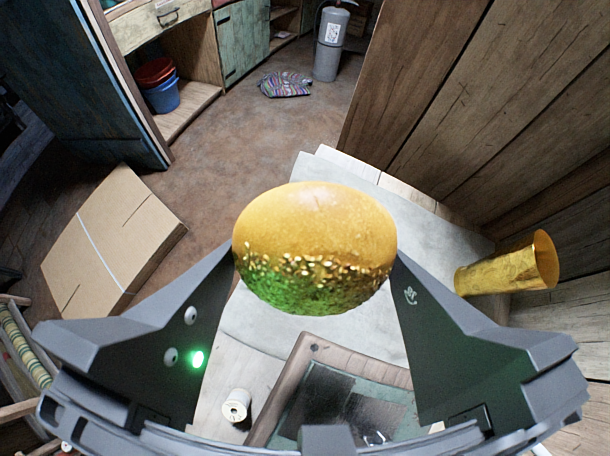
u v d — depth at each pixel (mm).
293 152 1270
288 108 1416
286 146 1283
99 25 353
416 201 351
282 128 1336
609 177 140
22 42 252
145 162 1079
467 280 272
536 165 272
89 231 858
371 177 357
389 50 270
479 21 163
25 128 1226
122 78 582
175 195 1098
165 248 937
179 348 56
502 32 150
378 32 250
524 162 286
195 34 971
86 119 716
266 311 265
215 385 223
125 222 905
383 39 258
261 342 250
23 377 420
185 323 59
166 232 911
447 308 60
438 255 317
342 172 352
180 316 57
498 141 294
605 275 126
